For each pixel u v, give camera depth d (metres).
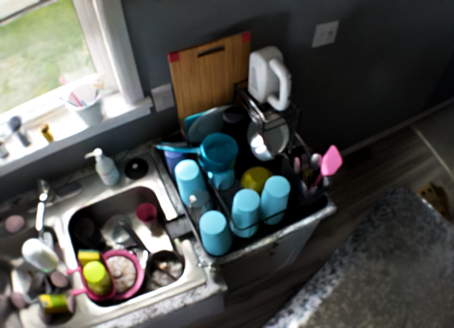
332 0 1.112
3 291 1.070
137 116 1.168
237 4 0.976
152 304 0.983
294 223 1.096
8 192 1.153
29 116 1.025
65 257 1.061
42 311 1.042
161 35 0.955
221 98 1.181
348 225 2.079
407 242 1.013
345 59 1.450
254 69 1.017
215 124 1.194
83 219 1.176
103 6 0.772
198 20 0.968
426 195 1.951
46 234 1.025
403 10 1.315
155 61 1.026
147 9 0.859
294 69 1.359
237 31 1.069
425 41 1.620
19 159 1.009
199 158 1.066
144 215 1.319
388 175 2.272
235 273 1.438
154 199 1.272
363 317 0.890
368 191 2.207
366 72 1.617
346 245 1.078
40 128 0.977
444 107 2.650
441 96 2.442
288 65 1.322
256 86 1.064
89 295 0.992
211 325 1.767
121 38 0.882
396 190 1.164
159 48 0.992
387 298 0.916
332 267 1.026
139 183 1.219
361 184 2.238
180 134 1.299
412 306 0.892
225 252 1.051
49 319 1.078
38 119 1.061
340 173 2.289
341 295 0.934
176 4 0.887
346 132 2.087
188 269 1.048
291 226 1.125
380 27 1.356
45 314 1.035
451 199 2.145
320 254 1.983
